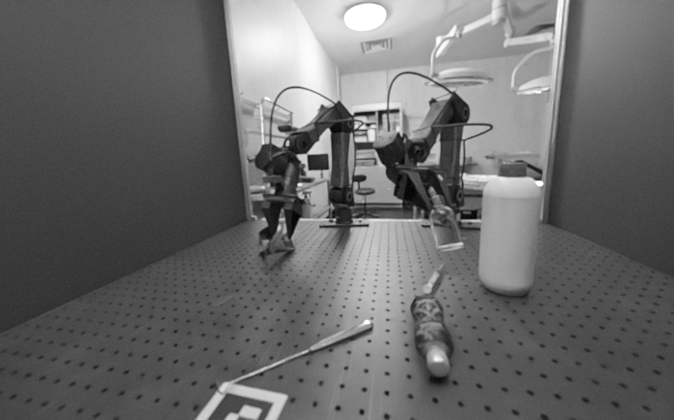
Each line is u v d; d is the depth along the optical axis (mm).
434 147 5647
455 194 816
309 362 322
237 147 1038
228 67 984
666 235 492
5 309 409
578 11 714
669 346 319
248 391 283
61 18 482
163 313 440
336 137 891
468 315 397
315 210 2637
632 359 302
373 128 5344
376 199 5492
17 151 424
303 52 3319
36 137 447
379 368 306
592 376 283
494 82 5184
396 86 5596
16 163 422
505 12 2778
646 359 302
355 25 3416
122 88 592
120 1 589
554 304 415
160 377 311
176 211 738
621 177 586
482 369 298
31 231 439
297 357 329
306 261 636
